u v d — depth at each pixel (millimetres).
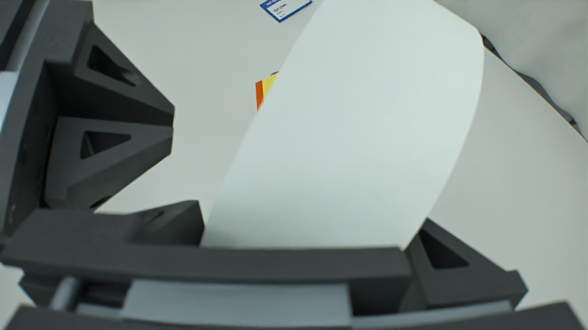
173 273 55
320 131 81
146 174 491
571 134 631
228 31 594
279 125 81
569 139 625
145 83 119
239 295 54
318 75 81
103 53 108
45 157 95
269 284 56
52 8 93
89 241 60
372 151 81
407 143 81
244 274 55
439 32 92
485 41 744
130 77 116
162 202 481
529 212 552
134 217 67
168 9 597
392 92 82
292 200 85
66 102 107
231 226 92
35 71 83
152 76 546
